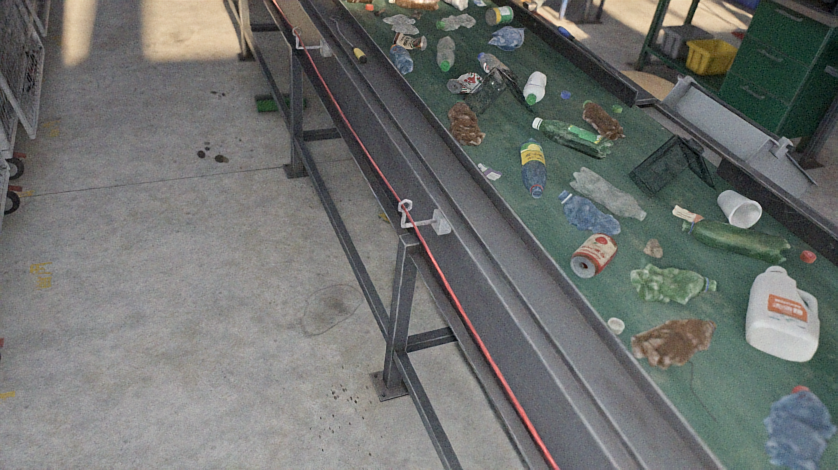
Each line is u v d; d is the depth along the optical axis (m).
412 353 2.255
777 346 1.237
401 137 1.734
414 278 1.810
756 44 3.642
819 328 1.329
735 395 1.158
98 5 4.411
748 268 1.465
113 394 1.985
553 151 1.793
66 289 2.307
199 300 2.339
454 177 1.573
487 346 1.445
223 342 2.197
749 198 1.699
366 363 2.196
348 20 2.322
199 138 3.210
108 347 2.125
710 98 2.035
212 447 1.881
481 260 1.360
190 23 4.346
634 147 1.867
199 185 2.897
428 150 1.661
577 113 2.002
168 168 2.974
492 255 1.351
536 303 1.247
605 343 1.178
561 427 1.198
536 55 2.346
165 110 3.390
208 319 2.271
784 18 3.459
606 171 1.739
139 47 3.960
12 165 2.724
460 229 1.438
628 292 1.350
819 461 1.065
